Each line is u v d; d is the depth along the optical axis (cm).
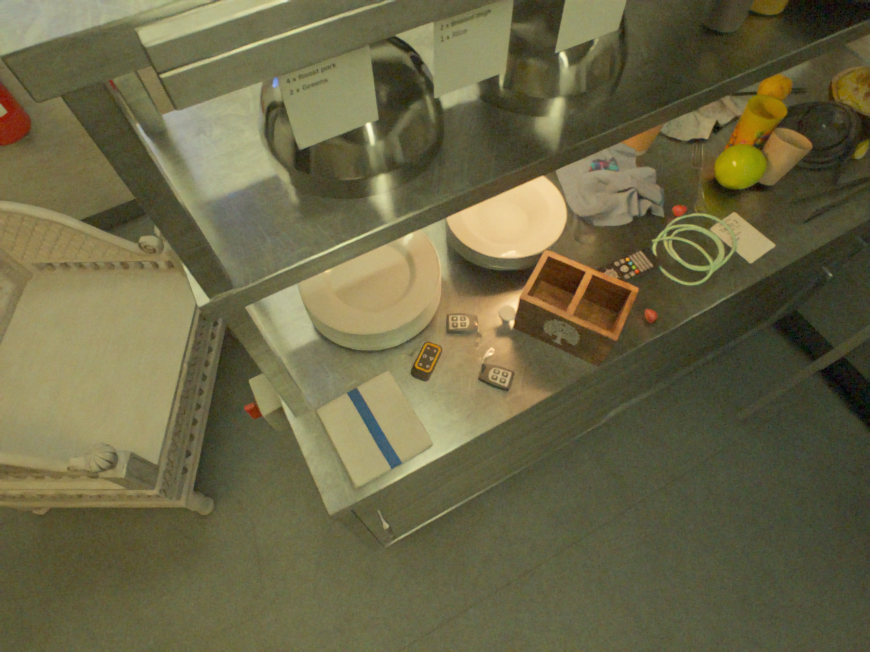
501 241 103.9
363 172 61.8
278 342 101.0
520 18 65.9
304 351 100.0
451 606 158.7
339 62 42.2
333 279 99.4
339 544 167.8
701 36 79.1
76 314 160.4
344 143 59.4
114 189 218.4
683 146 123.4
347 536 168.9
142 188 43.8
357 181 62.5
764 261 107.4
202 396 165.4
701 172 117.5
